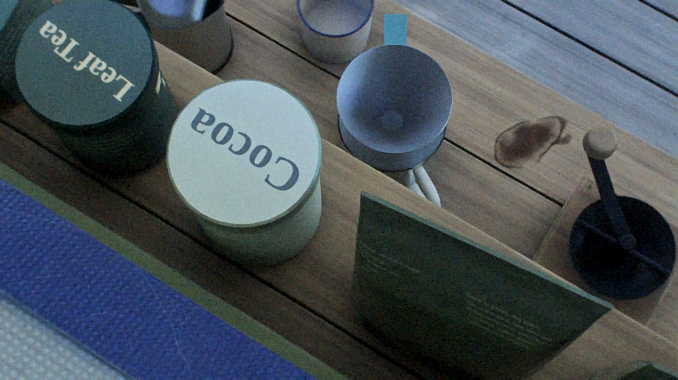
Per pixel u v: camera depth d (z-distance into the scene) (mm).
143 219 725
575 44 2238
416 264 550
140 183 732
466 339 596
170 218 725
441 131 1059
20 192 274
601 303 496
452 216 724
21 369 249
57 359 252
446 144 1259
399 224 529
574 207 1136
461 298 556
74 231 271
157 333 260
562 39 2241
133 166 713
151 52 634
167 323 262
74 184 732
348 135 1124
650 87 2210
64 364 252
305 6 1276
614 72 2220
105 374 253
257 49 1294
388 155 1117
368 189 729
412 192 728
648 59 2227
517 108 1270
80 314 257
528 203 1239
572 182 1245
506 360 597
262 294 710
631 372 523
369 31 1259
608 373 591
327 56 1266
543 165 1251
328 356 699
